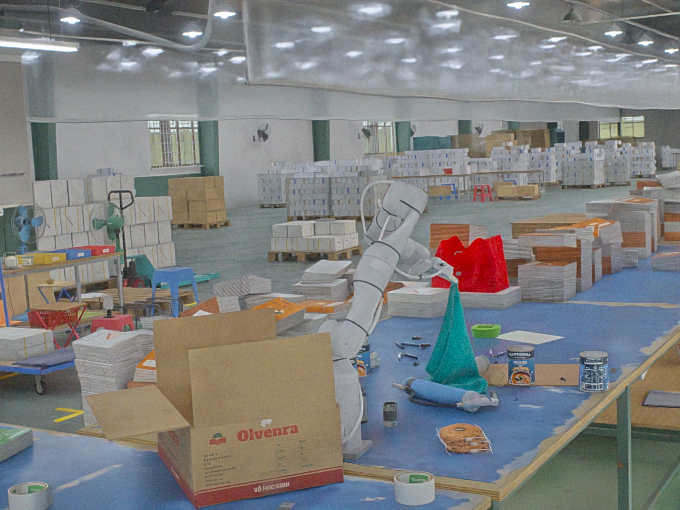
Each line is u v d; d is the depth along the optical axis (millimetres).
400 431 2681
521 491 4276
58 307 7504
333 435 2269
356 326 2451
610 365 3328
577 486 4300
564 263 4790
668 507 3998
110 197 12350
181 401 2589
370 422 2785
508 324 4178
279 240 14010
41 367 6452
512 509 4071
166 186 25967
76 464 2528
